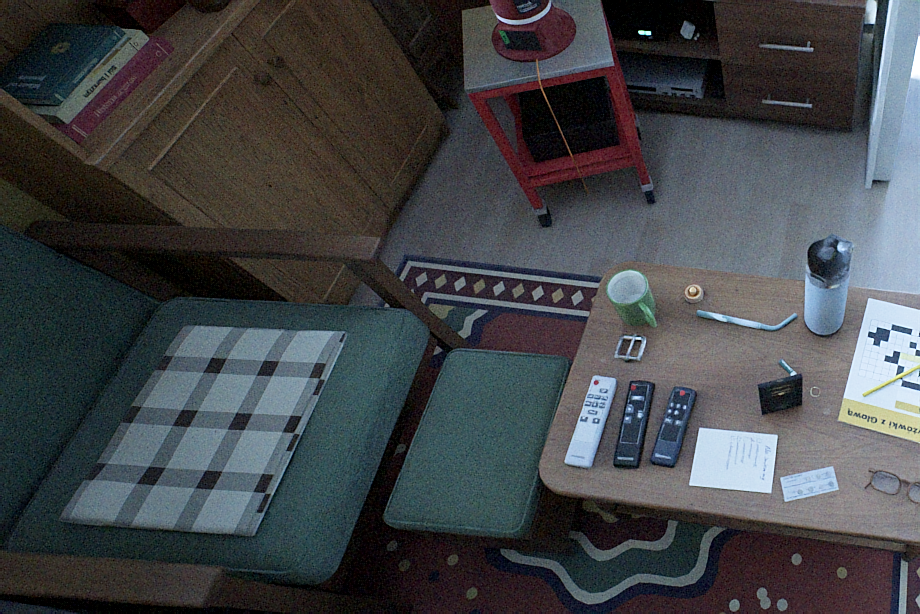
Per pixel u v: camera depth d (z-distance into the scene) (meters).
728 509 1.117
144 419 1.210
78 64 1.196
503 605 1.449
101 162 1.172
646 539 1.523
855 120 2.243
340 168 1.728
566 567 1.490
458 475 1.232
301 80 1.578
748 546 1.515
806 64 1.945
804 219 2.020
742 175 2.113
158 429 1.200
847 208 2.043
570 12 1.672
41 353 1.214
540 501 1.266
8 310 1.168
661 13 2.020
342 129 1.720
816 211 2.037
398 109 1.920
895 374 1.244
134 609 1.448
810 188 2.085
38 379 1.210
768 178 2.106
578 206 2.044
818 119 2.133
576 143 1.833
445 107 2.271
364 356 1.295
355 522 1.219
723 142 2.188
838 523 1.105
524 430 1.281
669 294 1.340
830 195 2.070
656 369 1.252
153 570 0.925
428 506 1.206
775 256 1.948
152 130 1.258
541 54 1.572
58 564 0.927
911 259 1.943
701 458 1.158
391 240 1.974
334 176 1.711
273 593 1.085
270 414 1.212
